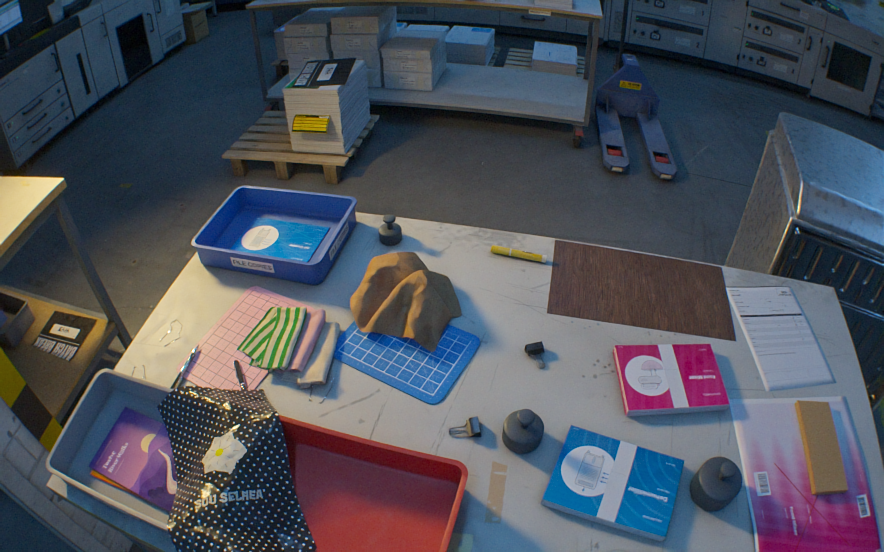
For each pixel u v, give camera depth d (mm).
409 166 3089
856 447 781
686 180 2990
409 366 993
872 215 1166
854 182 1264
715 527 725
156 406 920
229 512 720
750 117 3736
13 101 3135
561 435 879
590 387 948
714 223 2685
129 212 2897
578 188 2908
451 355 1009
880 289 1239
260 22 5690
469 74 3604
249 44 5048
